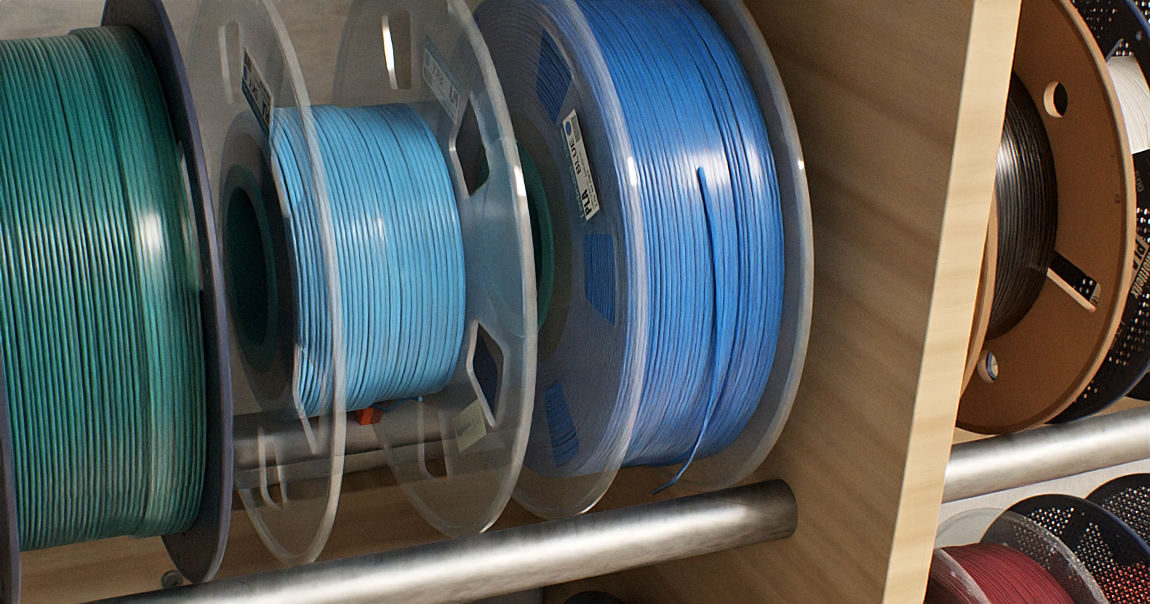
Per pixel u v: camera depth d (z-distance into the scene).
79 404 0.477
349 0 0.708
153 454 0.494
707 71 0.556
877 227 0.560
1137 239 0.637
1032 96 0.638
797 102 0.595
